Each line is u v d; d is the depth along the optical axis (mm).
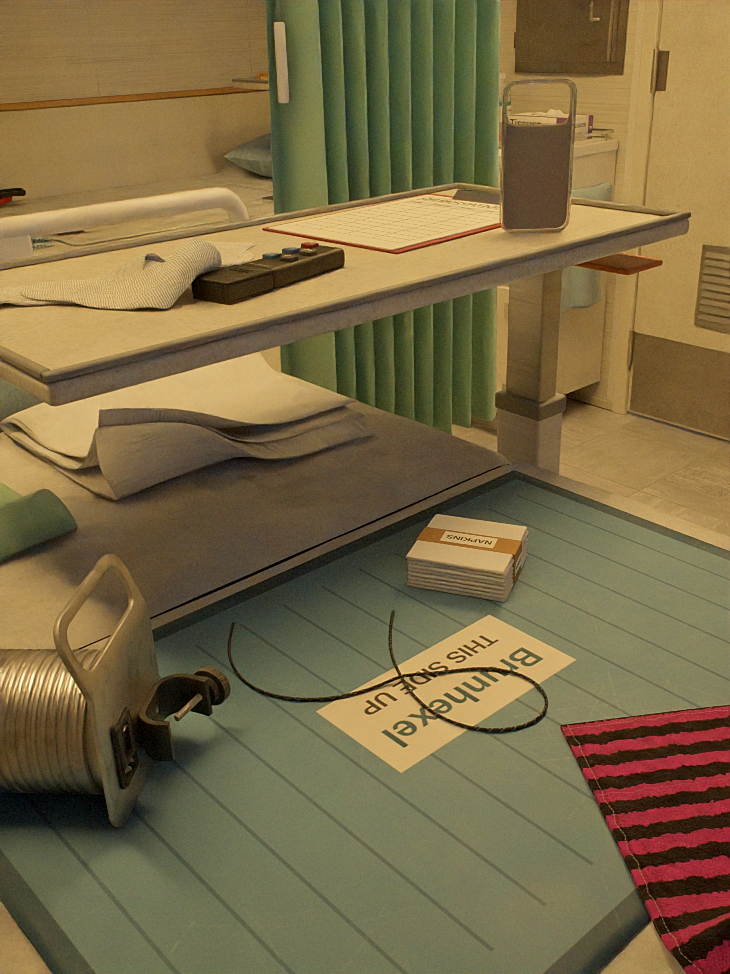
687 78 2731
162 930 632
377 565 1037
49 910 649
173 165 3594
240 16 3626
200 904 649
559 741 781
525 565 1029
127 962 612
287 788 742
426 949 613
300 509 1168
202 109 3607
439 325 1995
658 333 3031
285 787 743
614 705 820
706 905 635
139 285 974
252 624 943
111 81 3381
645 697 828
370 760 767
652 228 1214
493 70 1839
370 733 796
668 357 3028
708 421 2991
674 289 2947
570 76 2998
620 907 638
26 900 657
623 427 3110
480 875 664
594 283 2948
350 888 657
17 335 871
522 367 1446
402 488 1214
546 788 735
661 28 2745
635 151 2897
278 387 1510
